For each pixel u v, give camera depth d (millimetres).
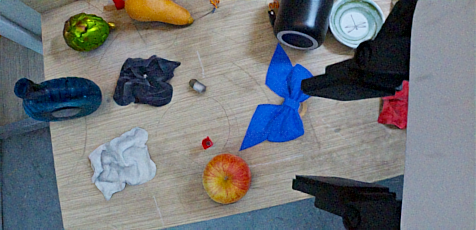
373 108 494
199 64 534
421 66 83
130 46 552
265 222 1315
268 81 516
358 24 507
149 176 513
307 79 151
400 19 107
